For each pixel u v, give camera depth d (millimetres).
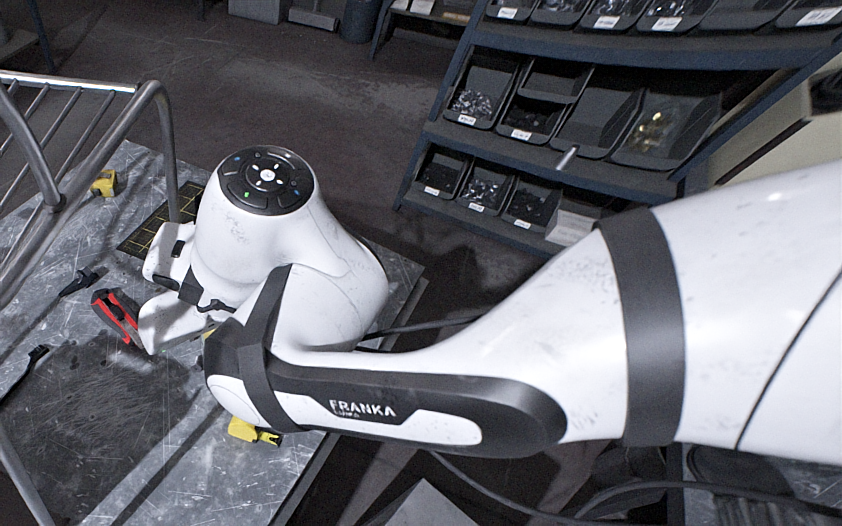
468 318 311
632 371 159
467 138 1834
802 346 136
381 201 2288
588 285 172
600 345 166
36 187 2317
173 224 437
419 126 2699
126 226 976
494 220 2109
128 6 3601
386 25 3350
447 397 204
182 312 477
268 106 2769
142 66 3047
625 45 1491
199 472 701
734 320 143
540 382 180
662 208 174
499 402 188
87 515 664
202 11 3419
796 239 138
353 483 1528
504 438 201
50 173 282
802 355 136
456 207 2149
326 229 306
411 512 781
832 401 137
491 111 1886
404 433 247
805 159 1532
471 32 1601
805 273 135
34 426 734
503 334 192
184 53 3161
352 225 2180
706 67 1462
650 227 165
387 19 3320
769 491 1032
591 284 171
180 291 428
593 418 182
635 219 172
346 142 2571
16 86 427
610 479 1459
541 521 1460
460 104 1890
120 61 3087
